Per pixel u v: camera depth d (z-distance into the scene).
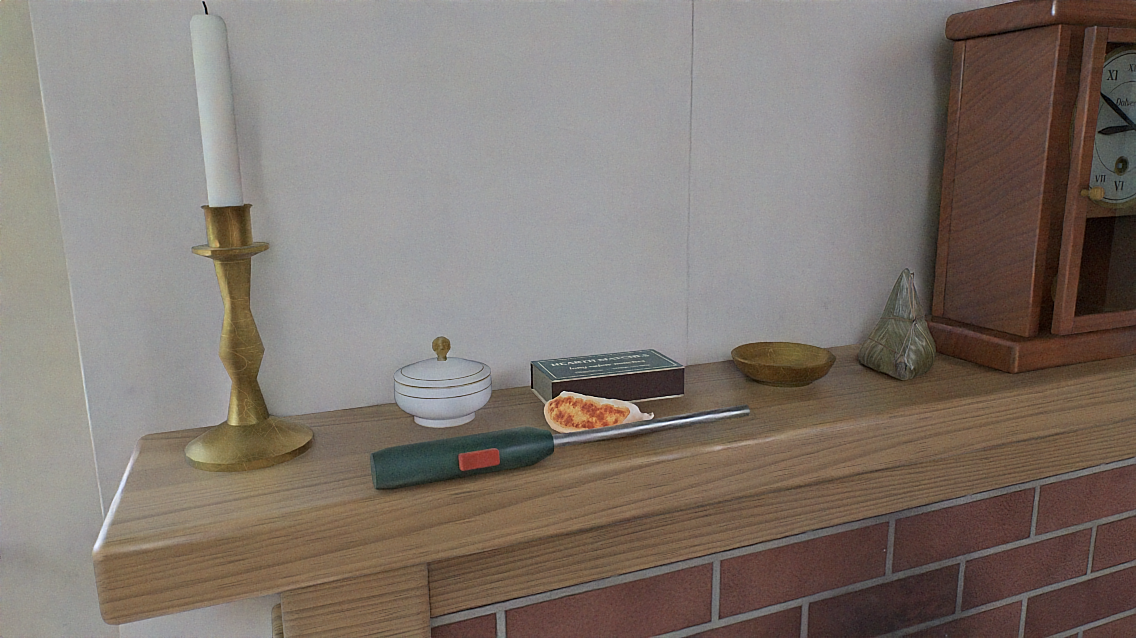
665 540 0.723
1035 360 0.699
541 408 0.623
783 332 0.785
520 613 0.707
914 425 0.613
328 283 0.613
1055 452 0.904
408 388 0.570
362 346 0.632
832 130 0.762
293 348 0.613
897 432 0.607
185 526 0.432
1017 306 0.709
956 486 0.854
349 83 0.592
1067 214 0.676
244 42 0.561
